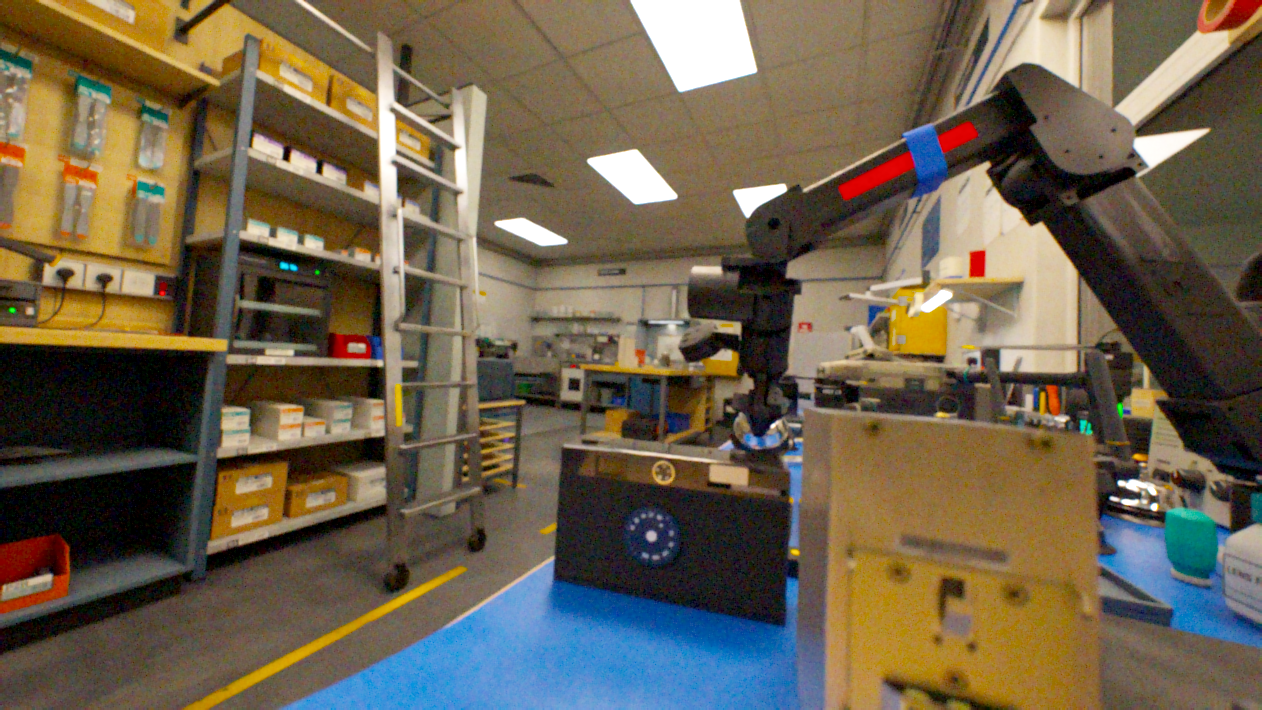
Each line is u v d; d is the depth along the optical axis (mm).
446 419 2281
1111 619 239
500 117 3504
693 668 197
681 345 519
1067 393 888
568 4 2347
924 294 1834
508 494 2710
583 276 8100
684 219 5684
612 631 221
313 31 2663
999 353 1692
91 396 1571
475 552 1894
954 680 115
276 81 1707
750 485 242
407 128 2274
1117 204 348
